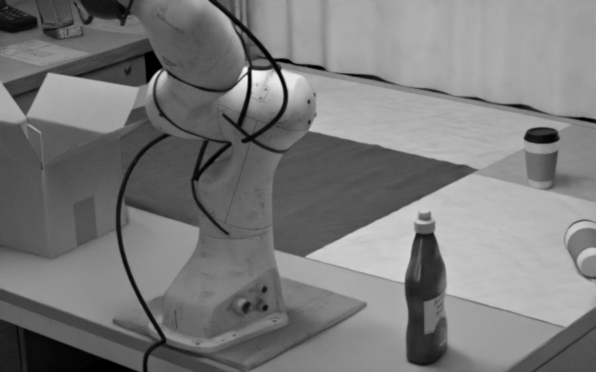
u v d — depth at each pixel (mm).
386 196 2901
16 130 2569
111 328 2405
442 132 3245
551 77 3315
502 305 2432
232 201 2308
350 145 3186
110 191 2762
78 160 2682
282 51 3826
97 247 2715
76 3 2052
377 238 2709
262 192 2322
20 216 2683
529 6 3327
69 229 2695
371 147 3159
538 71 3345
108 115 2784
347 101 3473
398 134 3234
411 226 2753
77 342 2487
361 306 2434
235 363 2260
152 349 2294
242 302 2314
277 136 2262
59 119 2838
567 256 2606
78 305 2487
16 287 2563
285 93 2129
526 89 3397
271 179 2332
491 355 2272
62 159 2621
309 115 2265
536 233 2706
